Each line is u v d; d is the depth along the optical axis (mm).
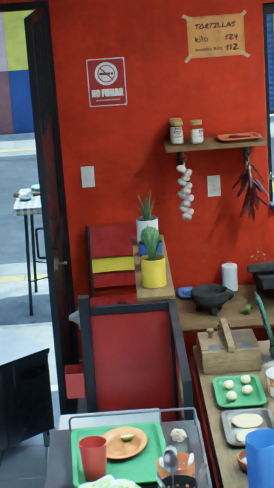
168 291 4154
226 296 5360
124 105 5570
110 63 5510
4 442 5121
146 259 4241
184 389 3338
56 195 5422
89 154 5631
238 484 3112
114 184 5677
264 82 5562
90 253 5674
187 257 5794
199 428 3265
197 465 3033
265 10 5506
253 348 3914
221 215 5739
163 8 5448
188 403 3351
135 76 5533
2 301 7682
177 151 5375
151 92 5557
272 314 5331
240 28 5485
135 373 4165
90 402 4171
